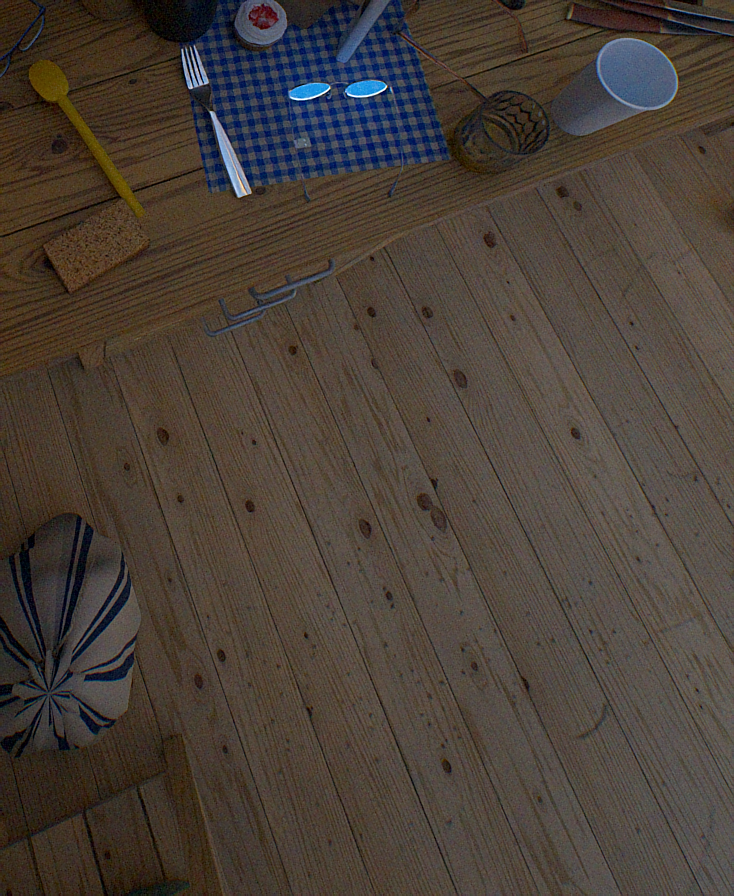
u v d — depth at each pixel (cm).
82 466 162.3
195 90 96.4
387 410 167.4
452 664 150.2
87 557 139.6
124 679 123.8
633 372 171.1
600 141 95.2
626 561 157.2
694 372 171.3
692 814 142.0
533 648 151.4
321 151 94.0
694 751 145.5
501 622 152.9
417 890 137.4
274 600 153.8
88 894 126.0
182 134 94.8
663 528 159.8
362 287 177.3
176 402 167.4
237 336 172.7
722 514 160.7
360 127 95.2
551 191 186.5
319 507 160.1
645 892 137.8
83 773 142.9
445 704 147.7
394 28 100.5
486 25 101.1
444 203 91.9
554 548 157.9
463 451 164.6
